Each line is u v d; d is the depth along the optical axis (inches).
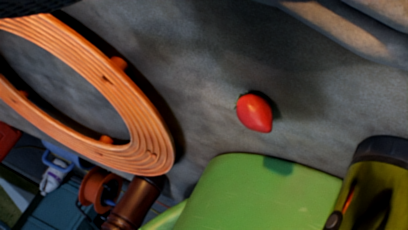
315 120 13.30
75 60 15.62
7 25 16.06
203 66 13.93
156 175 20.62
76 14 15.14
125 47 15.25
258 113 12.93
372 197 11.36
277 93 13.18
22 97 21.65
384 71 10.58
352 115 12.33
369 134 12.60
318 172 15.08
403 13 7.68
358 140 13.05
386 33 8.49
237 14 11.47
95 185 134.09
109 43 15.55
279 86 12.89
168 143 17.43
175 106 16.73
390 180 11.47
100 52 14.89
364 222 11.09
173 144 17.48
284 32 11.17
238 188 15.74
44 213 167.82
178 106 16.62
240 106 13.14
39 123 22.87
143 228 18.05
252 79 13.24
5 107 26.84
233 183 15.99
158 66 15.17
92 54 14.93
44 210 168.41
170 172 22.08
